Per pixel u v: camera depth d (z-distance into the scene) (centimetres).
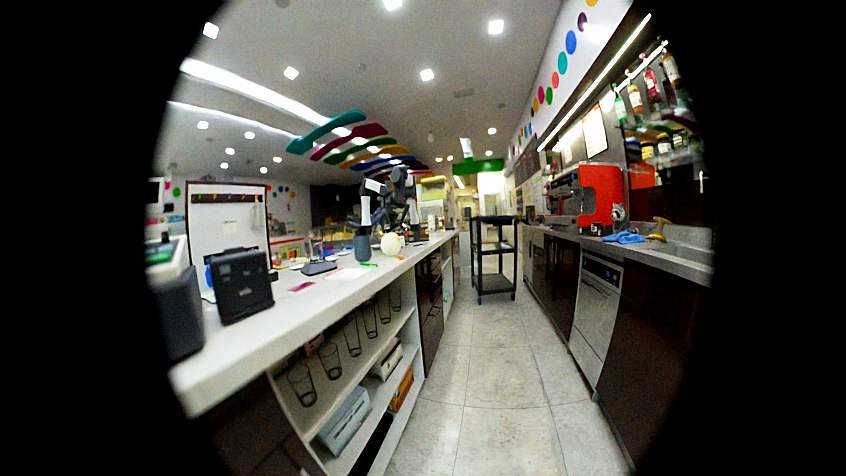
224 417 7.7
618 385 39.1
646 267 35.3
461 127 411.1
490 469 46.6
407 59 191.4
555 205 178.3
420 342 98.6
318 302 32.0
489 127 409.1
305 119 246.7
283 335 19.9
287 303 30.2
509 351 127.1
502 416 73.6
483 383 101.4
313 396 34.6
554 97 167.6
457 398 92.9
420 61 197.9
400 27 138.3
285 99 189.9
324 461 29.7
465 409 83.9
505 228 705.8
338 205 812.4
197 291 15.6
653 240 46.2
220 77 77.9
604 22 43.4
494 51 174.5
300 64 143.3
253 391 14.2
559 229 145.9
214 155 189.8
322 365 47.7
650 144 43.0
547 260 159.1
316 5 81.0
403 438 67.7
